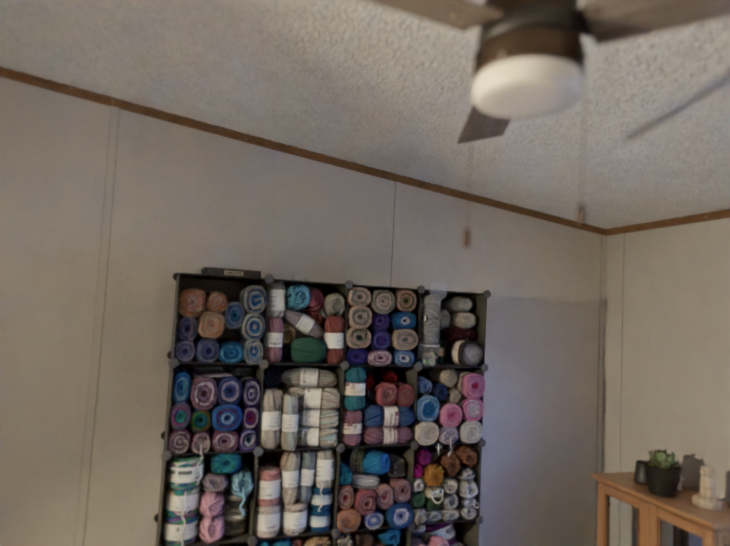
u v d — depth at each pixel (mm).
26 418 2067
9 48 1904
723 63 1345
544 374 2865
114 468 2160
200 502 1950
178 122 2285
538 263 2880
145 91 2089
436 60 1528
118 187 2204
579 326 2954
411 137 2121
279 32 1512
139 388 2201
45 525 2076
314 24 1446
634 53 1355
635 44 1321
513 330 2812
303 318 2095
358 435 2118
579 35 925
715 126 1667
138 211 2226
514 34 892
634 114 1660
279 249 2415
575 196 2535
